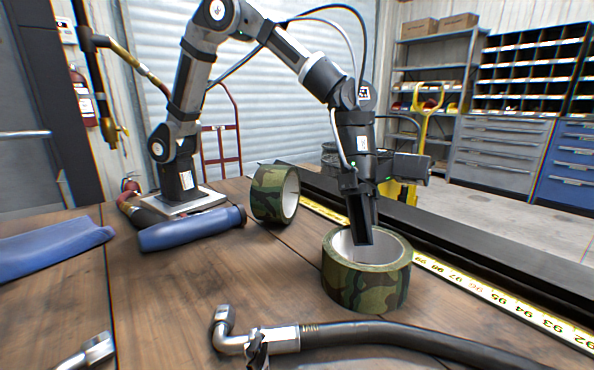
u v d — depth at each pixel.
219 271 0.386
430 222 0.472
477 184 3.296
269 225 0.521
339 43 3.459
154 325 0.296
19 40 1.835
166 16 2.265
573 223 2.474
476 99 3.394
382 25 3.905
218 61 2.611
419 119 4.227
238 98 2.821
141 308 0.319
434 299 0.333
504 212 2.704
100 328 0.292
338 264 0.307
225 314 0.281
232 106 2.806
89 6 2.000
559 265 0.346
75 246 0.425
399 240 0.352
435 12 3.722
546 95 2.775
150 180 2.573
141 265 0.400
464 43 3.525
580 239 2.202
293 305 0.324
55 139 0.589
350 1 3.400
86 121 2.061
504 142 2.969
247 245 0.452
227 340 0.255
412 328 0.265
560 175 2.657
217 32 0.417
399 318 0.305
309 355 0.262
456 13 3.523
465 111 3.558
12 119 2.051
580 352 0.265
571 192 2.619
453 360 0.257
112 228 0.510
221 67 2.640
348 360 0.257
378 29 3.878
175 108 0.511
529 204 2.899
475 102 3.400
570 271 0.337
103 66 2.141
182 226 0.437
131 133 2.380
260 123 3.058
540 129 2.704
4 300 0.332
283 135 3.291
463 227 0.436
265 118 3.083
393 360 0.257
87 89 2.036
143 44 2.225
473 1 3.360
